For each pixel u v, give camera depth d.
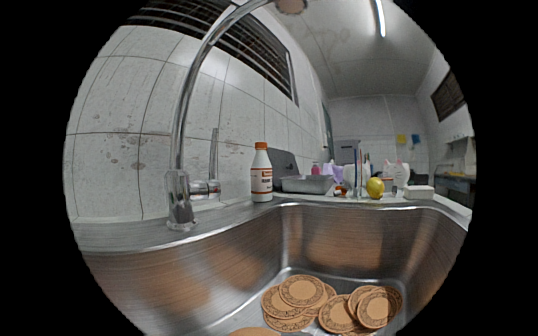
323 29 0.703
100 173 0.059
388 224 0.146
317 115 1.258
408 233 0.108
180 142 0.136
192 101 0.230
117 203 0.091
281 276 0.227
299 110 0.780
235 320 0.088
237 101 0.348
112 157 0.086
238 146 0.358
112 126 0.077
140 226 0.093
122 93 0.076
